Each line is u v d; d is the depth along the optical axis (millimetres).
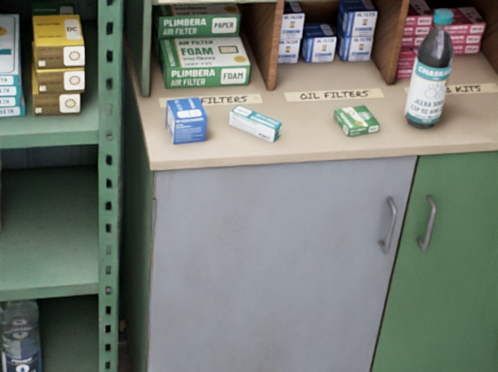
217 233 1911
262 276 1999
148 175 1882
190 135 1811
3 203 2157
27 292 1985
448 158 1911
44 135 1780
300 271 2011
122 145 2271
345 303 2089
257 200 1882
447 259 2070
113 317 2063
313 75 2018
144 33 1838
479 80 2053
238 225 1909
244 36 2107
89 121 1811
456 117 1948
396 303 2118
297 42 2018
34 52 1795
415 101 1876
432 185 1944
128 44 2049
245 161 1815
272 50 1912
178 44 1979
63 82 1775
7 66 1759
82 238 2096
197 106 1815
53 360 2327
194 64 1931
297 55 2036
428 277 2091
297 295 2049
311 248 1980
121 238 2428
